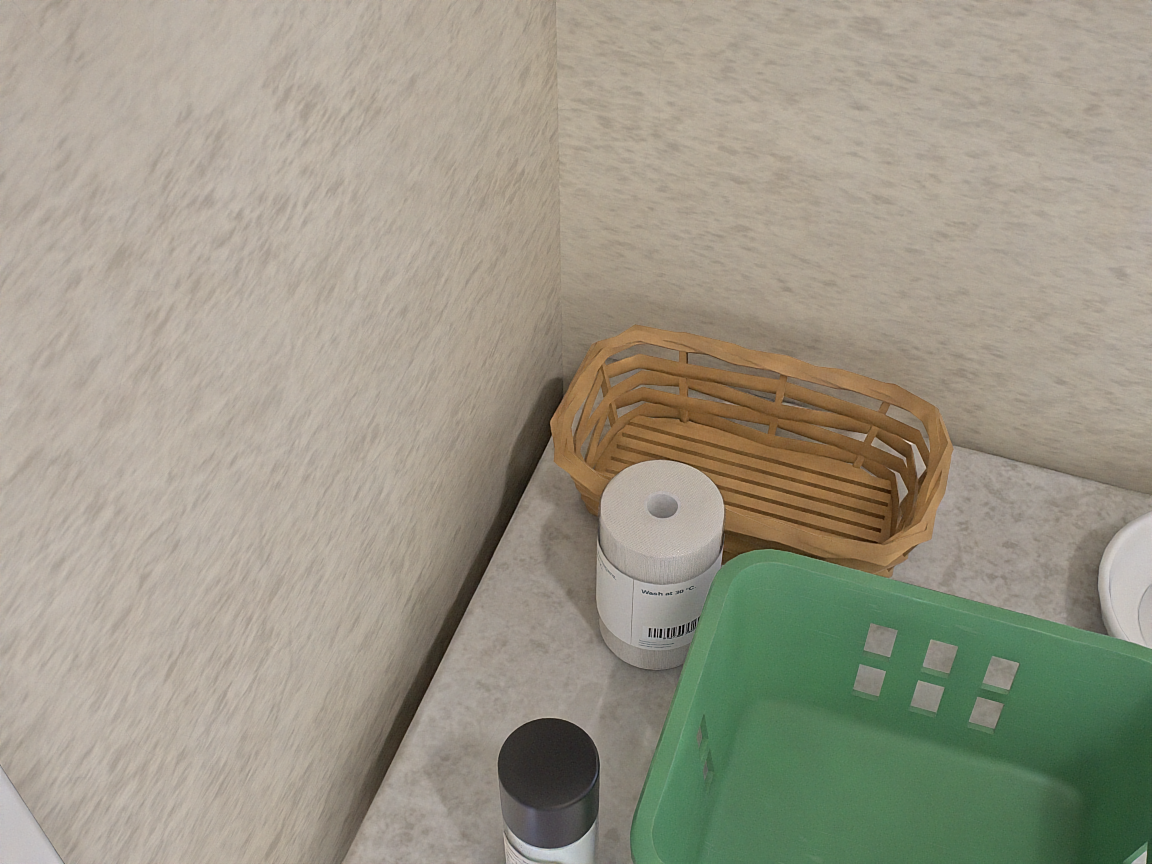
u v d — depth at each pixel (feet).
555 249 2.142
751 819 1.723
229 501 1.312
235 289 1.219
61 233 0.965
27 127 0.903
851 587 1.671
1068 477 2.090
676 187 2.002
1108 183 1.761
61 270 0.976
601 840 1.716
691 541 1.690
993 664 1.879
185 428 1.198
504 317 1.982
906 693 1.749
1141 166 1.729
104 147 0.987
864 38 1.731
